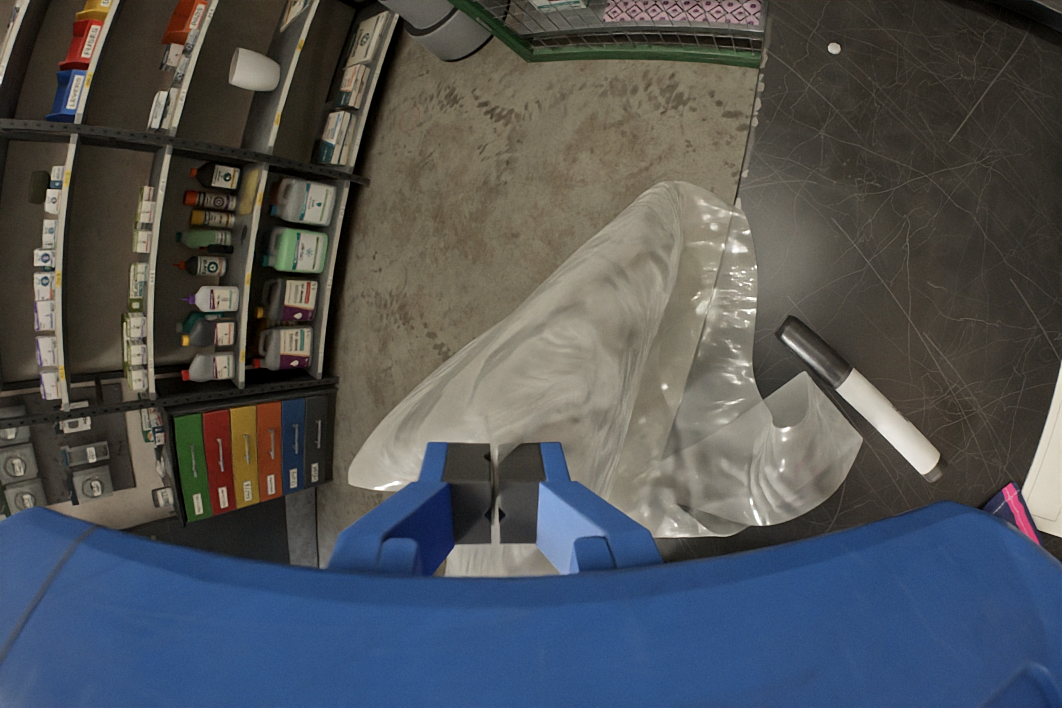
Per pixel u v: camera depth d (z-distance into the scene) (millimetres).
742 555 54
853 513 217
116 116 925
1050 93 111
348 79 1519
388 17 1460
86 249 1010
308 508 2177
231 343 1467
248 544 1849
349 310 1873
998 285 160
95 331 1131
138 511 1427
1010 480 159
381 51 1498
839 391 209
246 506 1641
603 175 1194
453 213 1498
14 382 809
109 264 1120
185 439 1308
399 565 58
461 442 95
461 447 92
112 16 569
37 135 650
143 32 849
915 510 60
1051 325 140
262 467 1669
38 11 378
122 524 1347
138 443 1400
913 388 195
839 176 206
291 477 1825
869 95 186
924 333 189
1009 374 159
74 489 1056
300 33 1175
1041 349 145
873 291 204
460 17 1210
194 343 1324
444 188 1513
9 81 394
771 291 236
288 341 1715
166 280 1374
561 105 1239
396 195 1655
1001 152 145
